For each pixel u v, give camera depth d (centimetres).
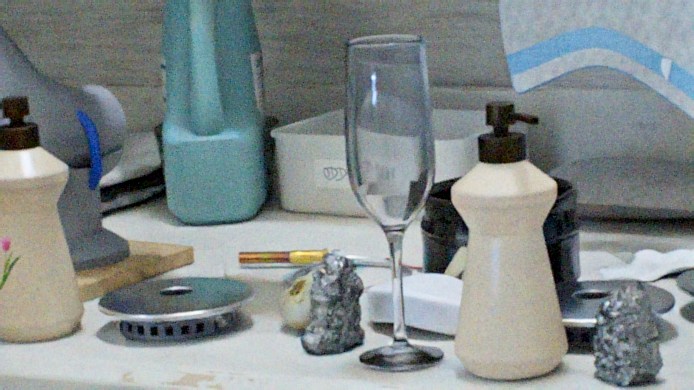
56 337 149.5
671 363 134.0
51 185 147.3
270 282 162.9
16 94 164.9
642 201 171.8
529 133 196.7
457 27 200.0
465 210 130.8
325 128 196.8
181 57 188.0
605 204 172.8
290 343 144.4
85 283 159.9
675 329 142.1
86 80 220.8
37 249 148.0
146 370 141.0
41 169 147.1
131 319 145.5
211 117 183.5
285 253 167.2
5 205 147.3
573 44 162.4
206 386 138.4
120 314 146.1
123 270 163.7
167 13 189.3
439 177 180.0
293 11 207.8
